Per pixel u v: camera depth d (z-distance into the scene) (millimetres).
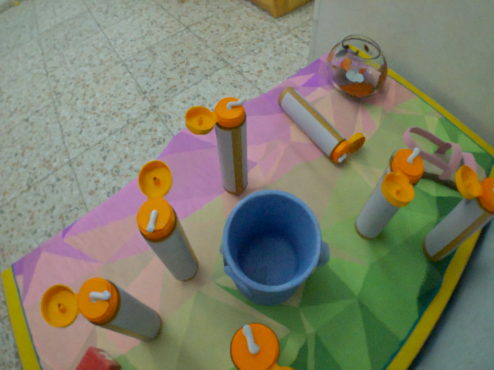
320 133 428
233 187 390
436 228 305
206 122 314
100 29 1624
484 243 340
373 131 465
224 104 317
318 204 379
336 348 267
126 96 1221
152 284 327
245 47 1402
